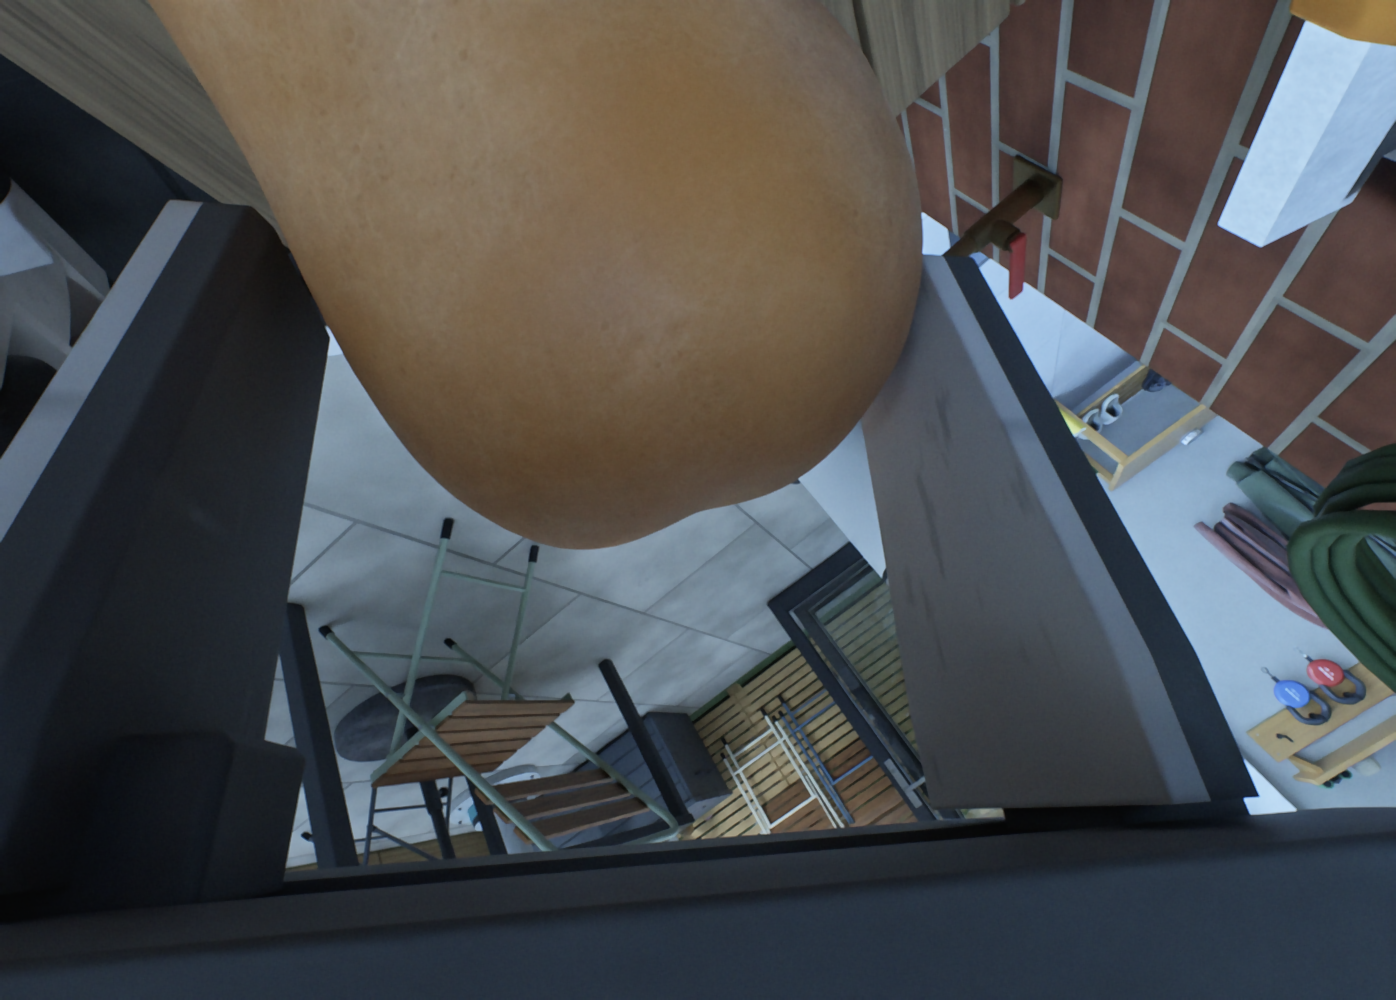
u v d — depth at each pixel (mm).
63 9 169
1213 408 657
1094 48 477
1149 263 587
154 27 180
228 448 55
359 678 1885
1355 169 371
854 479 1860
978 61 590
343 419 1206
